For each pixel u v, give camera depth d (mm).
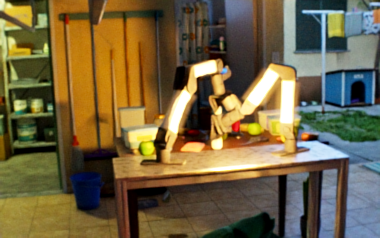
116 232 3346
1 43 5866
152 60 4222
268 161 2075
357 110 8001
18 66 5964
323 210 3618
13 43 5901
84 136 4197
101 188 4304
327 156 2118
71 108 4059
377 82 9071
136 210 2399
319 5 9123
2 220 3591
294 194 4026
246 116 4898
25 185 4508
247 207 3766
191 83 2146
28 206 3914
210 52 5661
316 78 9301
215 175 1987
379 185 4147
